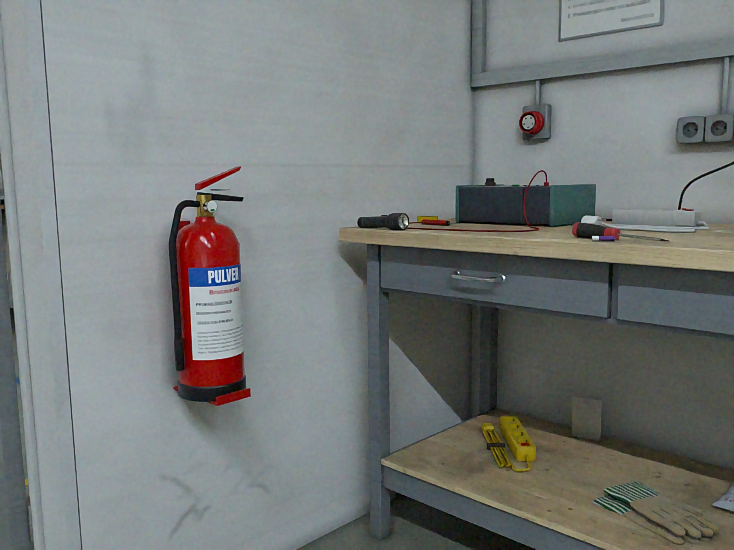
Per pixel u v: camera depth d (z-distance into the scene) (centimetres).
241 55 164.9
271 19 170.3
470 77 231.2
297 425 188.5
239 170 154.4
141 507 156.2
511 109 224.3
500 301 159.0
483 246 154.0
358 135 195.6
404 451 198.3
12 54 135.8
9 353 152.1
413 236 168.0
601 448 198.7
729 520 156.4
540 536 159.8
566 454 194.7
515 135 224.3
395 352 215.8
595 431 204.4
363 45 193.9
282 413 184.2
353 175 195.6
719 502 162.6
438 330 230.9
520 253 147.5
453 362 238.7
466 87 230.1
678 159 189.5
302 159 181.4
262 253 174.7
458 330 239.2
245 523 178.4
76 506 145.1
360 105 195.1
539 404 229.0
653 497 162.8
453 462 190.2
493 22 225.4
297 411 188.1
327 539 197.5
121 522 153.0
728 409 187.5
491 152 231.4
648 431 203.9
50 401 141.9
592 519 157.7
